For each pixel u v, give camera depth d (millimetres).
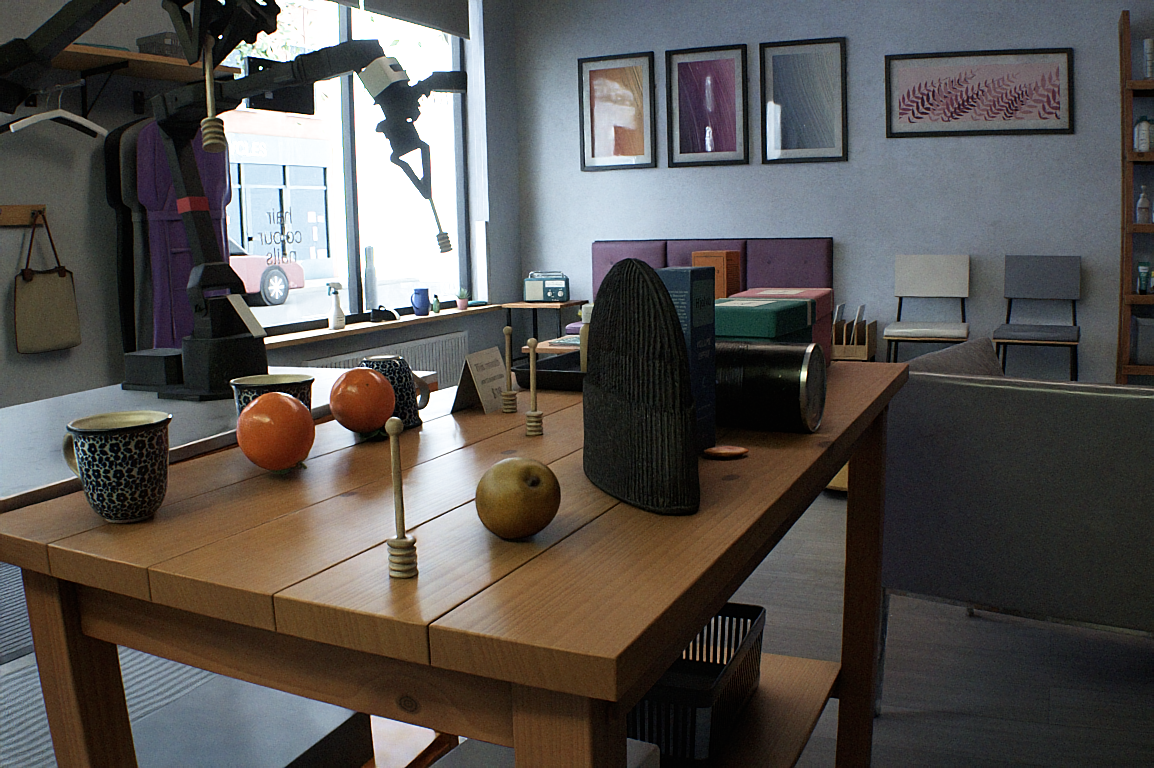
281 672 725
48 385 3399
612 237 6253
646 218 6139
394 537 686
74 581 746
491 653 580
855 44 5450
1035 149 5122
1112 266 5035
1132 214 4653
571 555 722
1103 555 1644
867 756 1697
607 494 887
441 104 5916
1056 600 1710
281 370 1689
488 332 6206
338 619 627
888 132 5426
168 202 3536
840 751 1707
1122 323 4776
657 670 738
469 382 1330
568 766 605
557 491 747
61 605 811
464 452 1071
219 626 747
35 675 2207
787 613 2587
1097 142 4975
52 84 3332
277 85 1385
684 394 809
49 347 3330
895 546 1896
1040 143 5106
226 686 1649
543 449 1076
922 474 1843
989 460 1758
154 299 3512
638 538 757
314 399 1376
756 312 1263
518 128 6422
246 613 663
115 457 790
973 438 1774
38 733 1922
